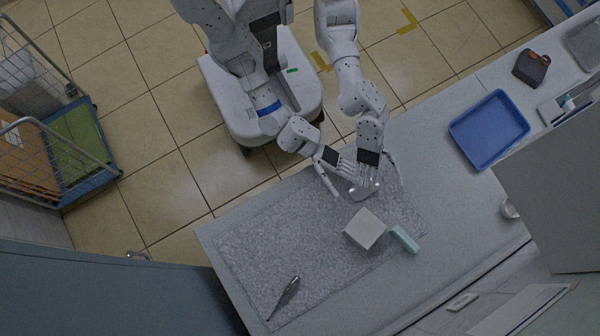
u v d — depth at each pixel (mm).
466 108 1566
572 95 1010
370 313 1396
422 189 1494
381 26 2654
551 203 807
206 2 1090
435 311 1291
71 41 2643
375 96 1215
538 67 1557
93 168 2072
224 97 2133
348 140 2477
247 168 2438
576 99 1000
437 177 1504
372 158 1347
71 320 499
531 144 785
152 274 957
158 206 2387
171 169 2437
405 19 2668
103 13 2690
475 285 1291
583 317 626
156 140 2477
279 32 2219
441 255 1440
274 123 1371
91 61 2604
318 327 1386
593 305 639
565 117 926
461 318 1068
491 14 2690
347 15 1251
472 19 2677
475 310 1058
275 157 2453
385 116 1246
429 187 1496
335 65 1264
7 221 1729
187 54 2607
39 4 2724
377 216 1468
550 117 1537
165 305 920
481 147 1528
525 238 1352
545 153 755
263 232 1456
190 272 1355
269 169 2437
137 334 680
